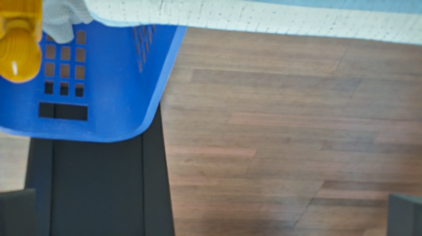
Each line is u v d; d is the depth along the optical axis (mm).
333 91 2137
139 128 1683
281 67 2021
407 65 2051
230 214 2800
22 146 2282
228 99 2137
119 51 1745
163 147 1987
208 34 1879
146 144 1980
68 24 1734
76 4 1629
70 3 1620
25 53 774
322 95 2151
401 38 915
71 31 1743
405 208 104
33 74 792
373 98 2182
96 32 1770
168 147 2346
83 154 1955
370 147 2430
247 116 2221
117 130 1712
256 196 2684
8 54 771
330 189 2673
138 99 1684
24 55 773
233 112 2197
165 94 2094
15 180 2462
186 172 2495
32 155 1914
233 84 2074
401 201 106
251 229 2930
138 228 1892
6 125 1648
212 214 2790
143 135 1990
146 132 1995
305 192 2682
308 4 828
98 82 1740
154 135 1995
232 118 2225
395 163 2535
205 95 2112
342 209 2825
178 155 2394
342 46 1959
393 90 2153
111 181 1935
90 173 1935
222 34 1883
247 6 825
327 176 2586
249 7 826
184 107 2157
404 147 2444
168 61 1477
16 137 2236
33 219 116
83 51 1905
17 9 790
